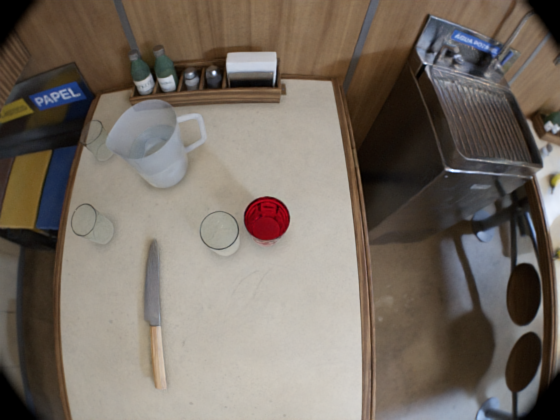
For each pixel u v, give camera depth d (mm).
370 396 509
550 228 671
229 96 695
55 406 949
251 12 562
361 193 668
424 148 663
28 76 574
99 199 618
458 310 1297
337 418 488
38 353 1050
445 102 620
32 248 1186
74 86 673
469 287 1342
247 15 570
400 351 1222
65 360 477
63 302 526
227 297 568
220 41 643
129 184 636
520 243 1450
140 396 476
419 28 577
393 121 832
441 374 1175
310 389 511
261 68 643
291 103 735
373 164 1026
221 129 697
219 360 523
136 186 635
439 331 1258
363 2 526
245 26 603
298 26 610
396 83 778
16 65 449
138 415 457
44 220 768
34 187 804
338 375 524
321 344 546
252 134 696
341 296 582
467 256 1402
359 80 798
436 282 1347
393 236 1171
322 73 775
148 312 534
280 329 553
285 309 567
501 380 1139
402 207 811
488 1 426
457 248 1415
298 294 579
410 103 711
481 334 1249
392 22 574
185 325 542
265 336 546
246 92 685
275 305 569
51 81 620
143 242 593
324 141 701
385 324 1268
